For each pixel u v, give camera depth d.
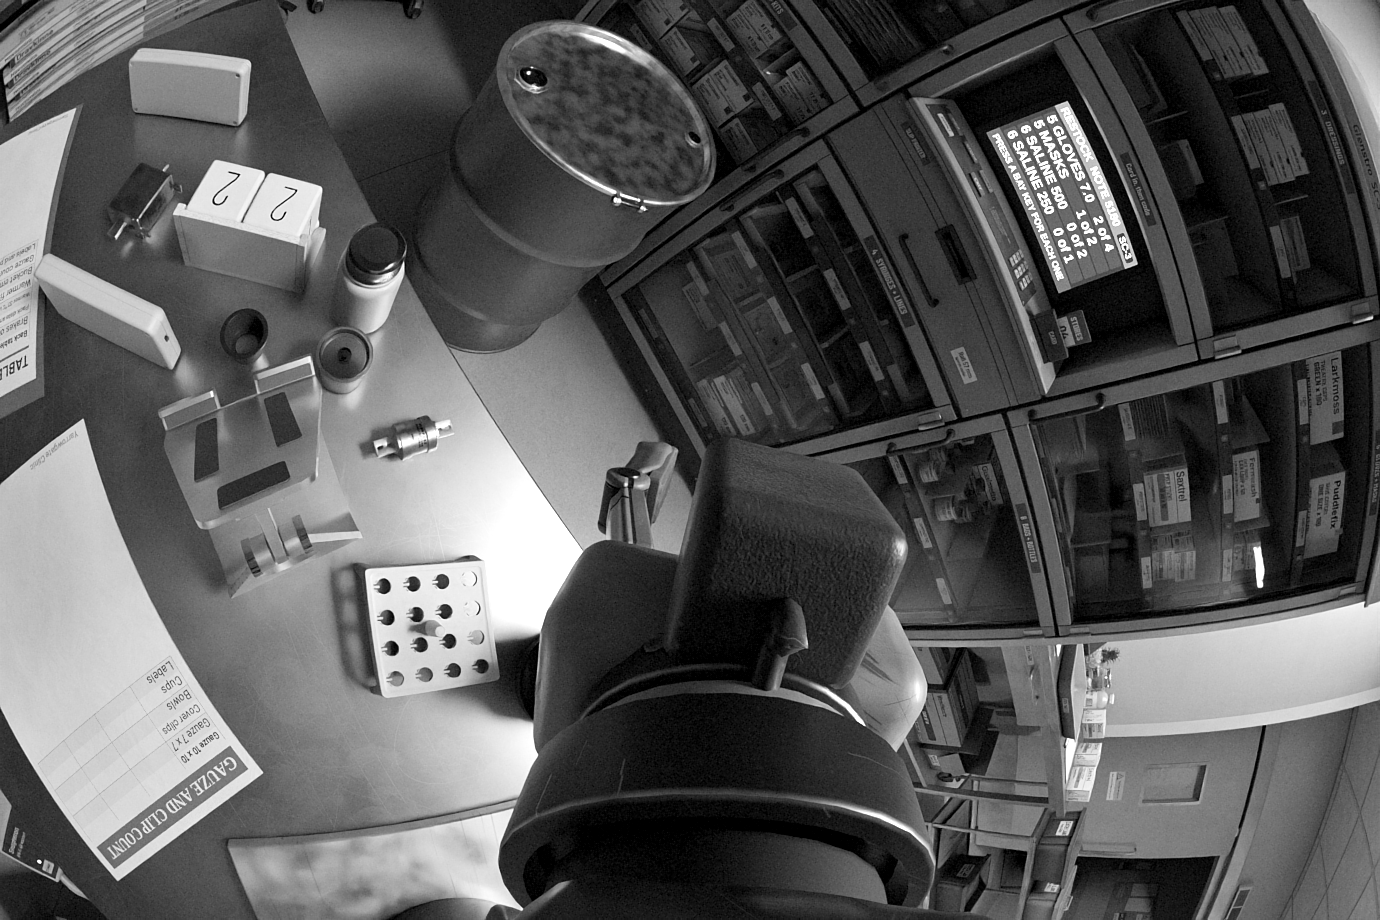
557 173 0.704
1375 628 0.636
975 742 1.919
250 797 0.233
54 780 0.105
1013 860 3.791
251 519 0.281
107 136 0.172
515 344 1.369
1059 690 1.327
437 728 0.349
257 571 0.190
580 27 0.751
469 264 0.945
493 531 0.415
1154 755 2.097
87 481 0.190
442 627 0.316
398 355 0.380
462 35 1.347
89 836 0.111
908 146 0.779
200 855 0.184
